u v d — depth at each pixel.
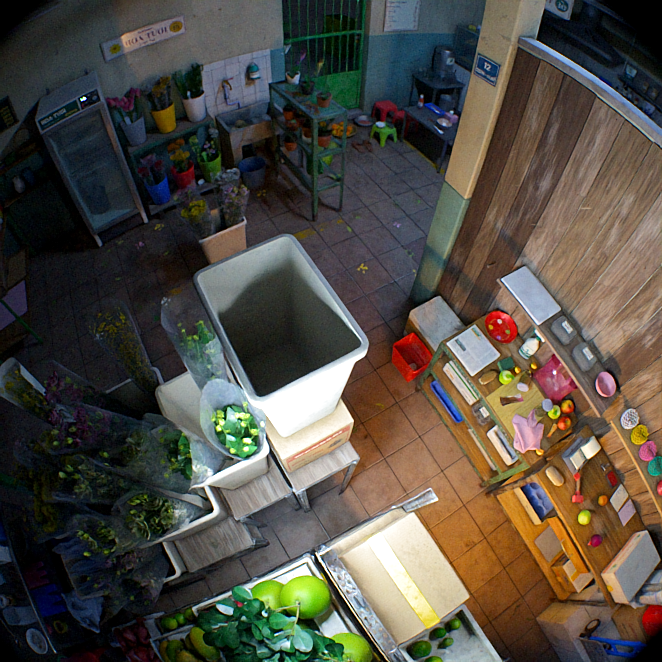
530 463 1.920
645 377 1.445
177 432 1.160
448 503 2.532
